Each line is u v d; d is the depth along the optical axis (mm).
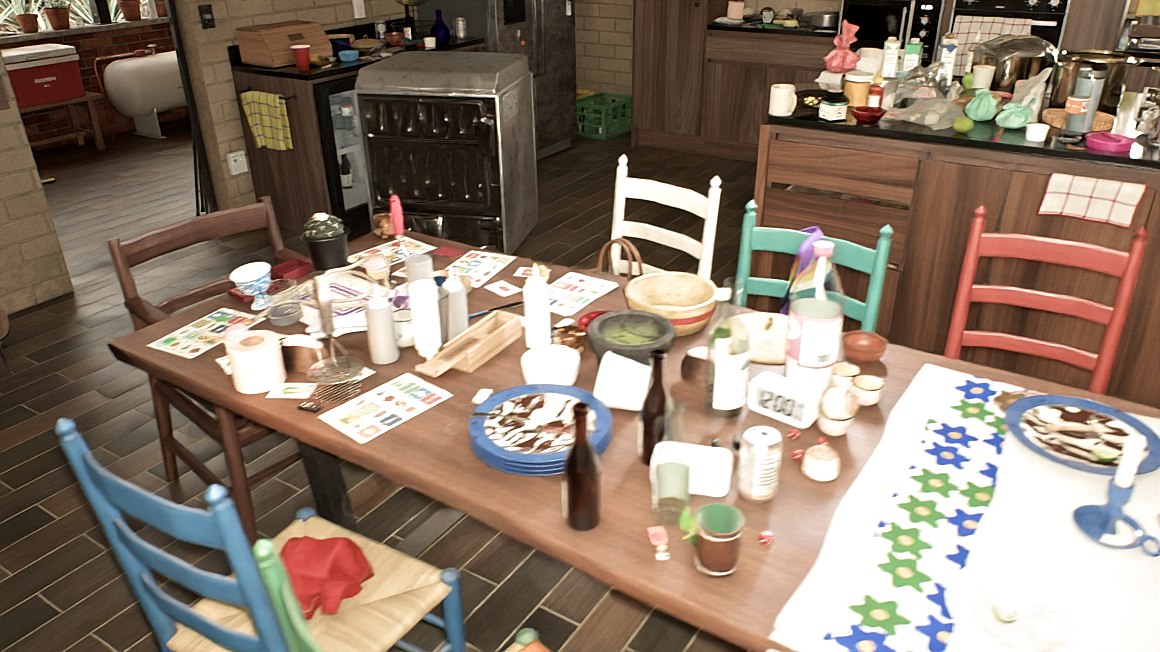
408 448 1621
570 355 1815
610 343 1759
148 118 6941
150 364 1952
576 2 6981
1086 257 2141
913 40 3706
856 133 3190
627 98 6782
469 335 1940
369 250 2547
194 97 4628
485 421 1612
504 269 2404
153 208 5334
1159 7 4478
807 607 1225
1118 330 2131
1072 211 2861
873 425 1666
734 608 1243
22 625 2239
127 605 2298
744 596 1264
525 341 2008
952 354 2334
